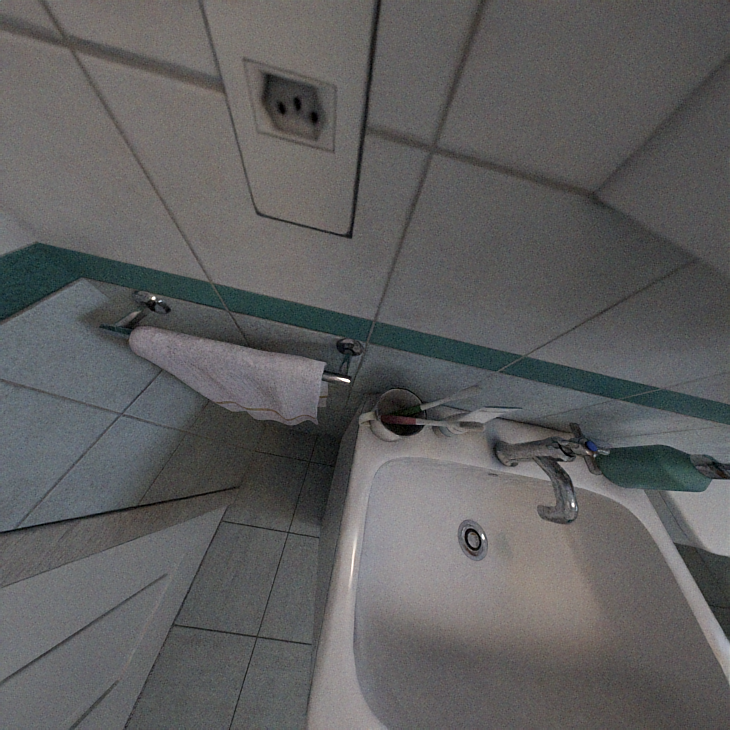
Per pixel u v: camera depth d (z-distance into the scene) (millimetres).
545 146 102
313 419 459
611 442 453
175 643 661
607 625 349
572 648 335
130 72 104
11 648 285
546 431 425
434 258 161
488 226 136
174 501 513
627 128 94
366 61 88
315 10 80
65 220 187
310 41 86
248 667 659
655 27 74
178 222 170
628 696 287
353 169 120
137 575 476
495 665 299
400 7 79
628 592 349
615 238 130
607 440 446
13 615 278
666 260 136
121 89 110
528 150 105
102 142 131
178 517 543
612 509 384
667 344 196
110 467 347
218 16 85
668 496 461
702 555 1082
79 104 118
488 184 118
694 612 295
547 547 417
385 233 151
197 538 698
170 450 470
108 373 310
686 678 281
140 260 215
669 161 85
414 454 353
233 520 853
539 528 434
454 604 347
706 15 71
